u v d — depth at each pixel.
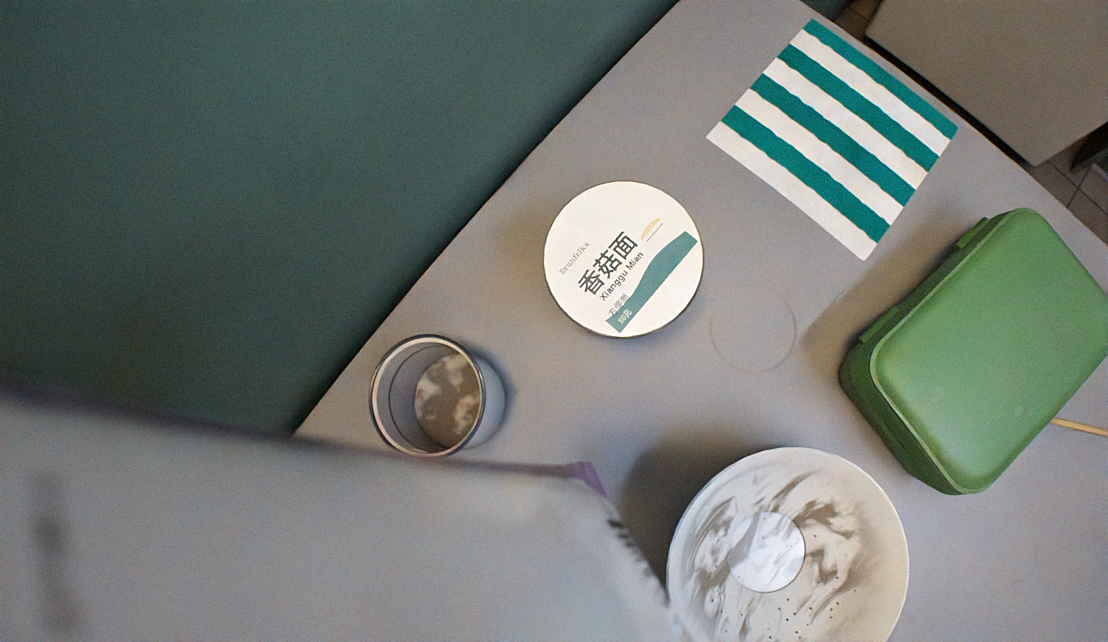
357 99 0.271
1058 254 0.329
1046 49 0.835
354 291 0.402
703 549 0.375
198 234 0.242
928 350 0.332
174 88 0.182
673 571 0.336
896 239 0.416
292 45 0.214
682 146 0.447
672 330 0.427
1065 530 0.368
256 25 0.193
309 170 0.278
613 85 0.462
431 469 0.068
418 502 0.052
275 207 0.276
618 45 0.461
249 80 0.209
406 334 0.451
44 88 0.141
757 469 0.362
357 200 0.331
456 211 0.447
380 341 0.453
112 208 0.192
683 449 0.414
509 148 0.444
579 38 0.403
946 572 0.377
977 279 0.334
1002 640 0.363
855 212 0.422
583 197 0.336
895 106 0.430
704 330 0.425
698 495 0.336
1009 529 0.375
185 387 0.305
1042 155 1.022
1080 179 1.090
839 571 0.361
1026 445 0.321
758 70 0.449
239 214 0.257
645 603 0.082
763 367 0.416
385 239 0.389
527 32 0.346
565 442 0.425
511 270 0.448
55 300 0.193
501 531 0.059
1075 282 0.325
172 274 0.243
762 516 0.390
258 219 0.271
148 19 0.156
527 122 0.436
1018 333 0.326
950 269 0.348
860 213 0.422
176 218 0.224
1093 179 1.086
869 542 0.346
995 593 0.369
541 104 0.433
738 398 0.415
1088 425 0.372
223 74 0.196
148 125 0.183
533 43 0.361
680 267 0.324
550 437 0.427
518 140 0.446
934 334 0.333
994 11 0.860
